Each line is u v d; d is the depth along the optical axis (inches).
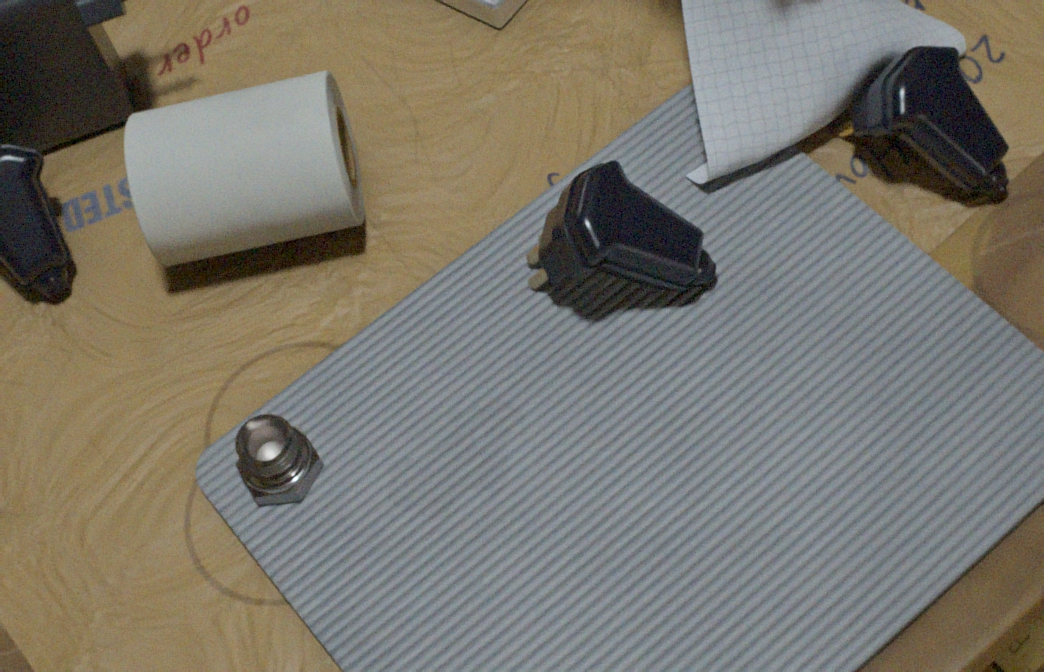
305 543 21.67
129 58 27.02
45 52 24.29
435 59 25.94
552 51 25.66
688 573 20.64
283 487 21.69
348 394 22.77
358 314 23.63
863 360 21.82
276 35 26.75
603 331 22.67
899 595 20.05
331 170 22.66
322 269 24.14
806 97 23.09
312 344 23.48
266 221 23.07
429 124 25.26
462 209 24.32
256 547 21.75
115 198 25.48
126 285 24.55
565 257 21.79
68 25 24.00
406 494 21.82
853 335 22.04
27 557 22.37
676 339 22.43
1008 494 20.51
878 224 22.90
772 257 22.88
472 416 22.29
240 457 21.41
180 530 22.24
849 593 20.17
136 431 23.17
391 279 23.86
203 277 24.40
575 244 21.56
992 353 21.58
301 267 24.22
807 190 23.37
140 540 22.25
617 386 22.19
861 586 20.19
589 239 21.37
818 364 21.90
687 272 22.03
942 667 19.68
